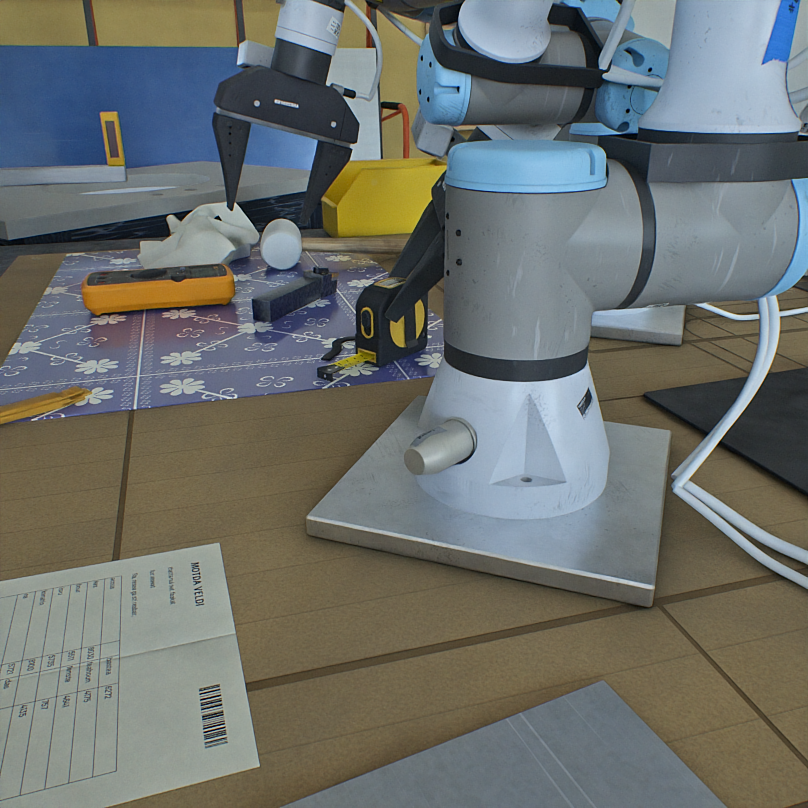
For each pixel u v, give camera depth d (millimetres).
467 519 446
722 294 457
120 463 543
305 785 295
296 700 335
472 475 443
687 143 417
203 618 386
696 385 662
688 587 409
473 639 372
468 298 426
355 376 698
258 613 390
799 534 456
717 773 299
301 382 684
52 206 1618
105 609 393
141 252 1111
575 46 526
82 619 386
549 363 430
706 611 390
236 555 438
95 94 3090
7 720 325
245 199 1925
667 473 527
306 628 379
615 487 480
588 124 784
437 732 319
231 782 296
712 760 305
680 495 451
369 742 314
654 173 414
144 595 403
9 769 302
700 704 332
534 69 498
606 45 500
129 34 3515
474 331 430
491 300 417
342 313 886
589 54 527
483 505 446
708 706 331
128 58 3090
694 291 446
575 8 531
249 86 751
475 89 514
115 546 447
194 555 437
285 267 1082
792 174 422
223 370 713
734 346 776
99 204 1642
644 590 388
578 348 437
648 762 301
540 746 308
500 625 381
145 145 3191
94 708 331
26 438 581
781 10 395
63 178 1409
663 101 432
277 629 379
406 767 299
